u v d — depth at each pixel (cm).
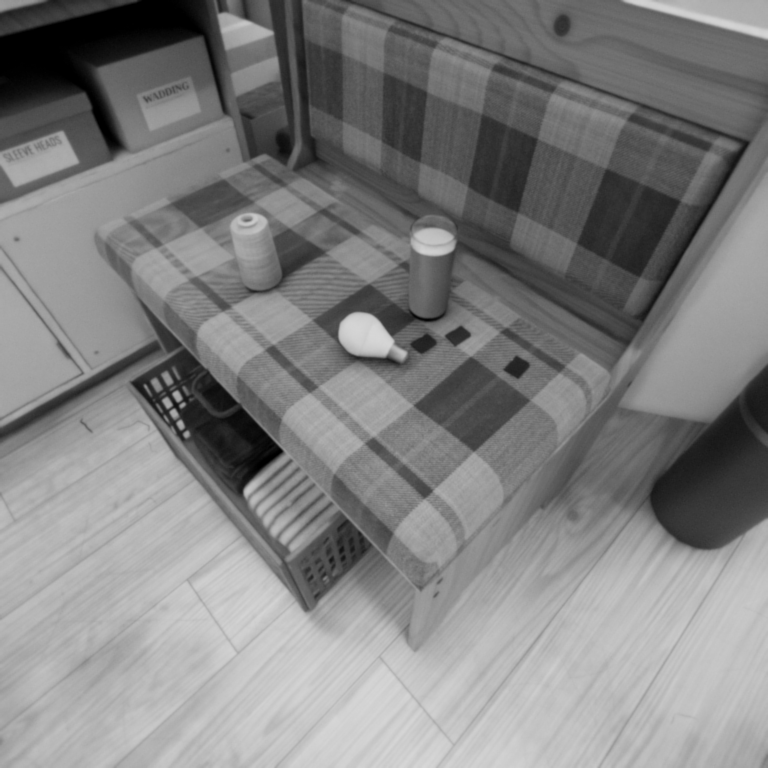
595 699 88.5
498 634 95.0
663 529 107.2
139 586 100.7
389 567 102.7
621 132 60.1
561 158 67.4
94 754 84.2
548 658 92.5
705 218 58.0
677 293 64.6
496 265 90.1
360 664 92.1
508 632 95.2
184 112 105.1
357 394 65.1
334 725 86.5
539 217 74.8
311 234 85.7
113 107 95.3
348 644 94.1
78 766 83.3
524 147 70.5
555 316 82.2
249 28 173.5
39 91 91.0
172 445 110.8
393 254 82.0
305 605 94.6
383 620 96.6
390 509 55.4
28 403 117.3
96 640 94.8
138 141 101.9
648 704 88.0
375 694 89.2
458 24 71.1
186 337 76.3
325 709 87.9
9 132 86.6
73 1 73.0
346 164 105.2
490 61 69.2
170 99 101.6
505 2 64.8
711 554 103.9
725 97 53.3
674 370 112.3
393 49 78.2
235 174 96.9
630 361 73.1
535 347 69.6
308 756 83.9
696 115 56.0
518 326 72.1
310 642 94.3
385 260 81.1
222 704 88.4
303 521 93.2
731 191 54.7
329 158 108.4
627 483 113.7
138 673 91.4
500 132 72.2
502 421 62.1
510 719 86.8
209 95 106.8
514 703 88.2
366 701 88.6
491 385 65.6
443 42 73.1
